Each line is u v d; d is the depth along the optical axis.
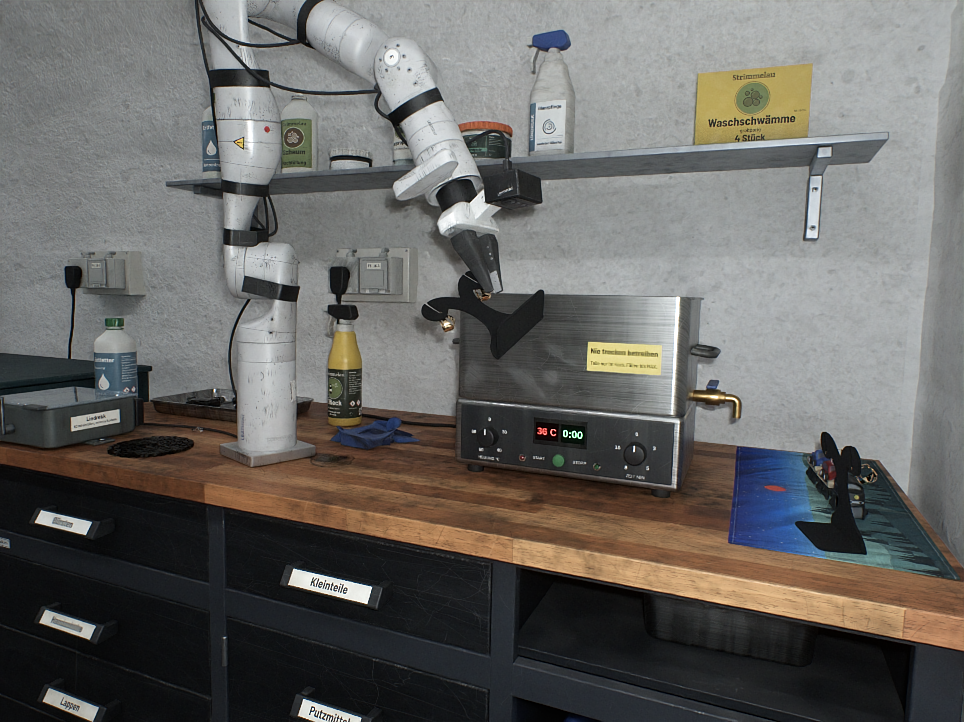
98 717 1.023
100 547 1.043
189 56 1.620
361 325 1.564
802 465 1.065
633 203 1.284
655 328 0.854
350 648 0.858
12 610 1.151
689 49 1.186
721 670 0.737
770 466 1.055
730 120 1.038
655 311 0.852
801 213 1.165
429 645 0.808
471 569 0.777
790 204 1.171
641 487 0.926
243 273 0.987
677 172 1.204
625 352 0.872
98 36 1.693
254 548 0.912
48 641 1.119
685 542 0.720
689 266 1.246
